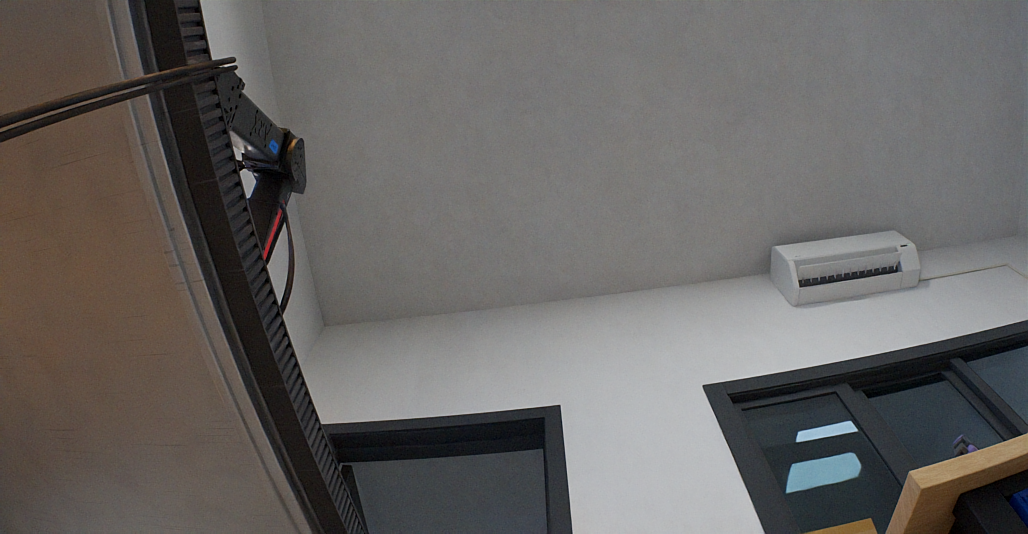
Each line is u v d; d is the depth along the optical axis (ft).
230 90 1.817
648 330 8.940
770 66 8.971
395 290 10.326
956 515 2.456
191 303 1.609
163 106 1.431
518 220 9.890
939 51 8.669
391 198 9.846
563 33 8.974
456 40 9.056
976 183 9.335
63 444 2.067
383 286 10.312
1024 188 9.259
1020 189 9.305
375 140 9.565
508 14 8.912
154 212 1.487
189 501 2.154
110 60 1.303
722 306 9.237
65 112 0.802
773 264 9.511
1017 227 9.538
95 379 1.896
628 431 6.889
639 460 6.396
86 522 2.299
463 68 9.186
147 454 2.048
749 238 9.844
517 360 8.719
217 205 1.510
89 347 1.834
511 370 8.496
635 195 9.701
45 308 1.769
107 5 1.244
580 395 7.707
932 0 8.404
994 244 9.448
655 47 8.980
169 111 1.397
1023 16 8.260
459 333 9.708
